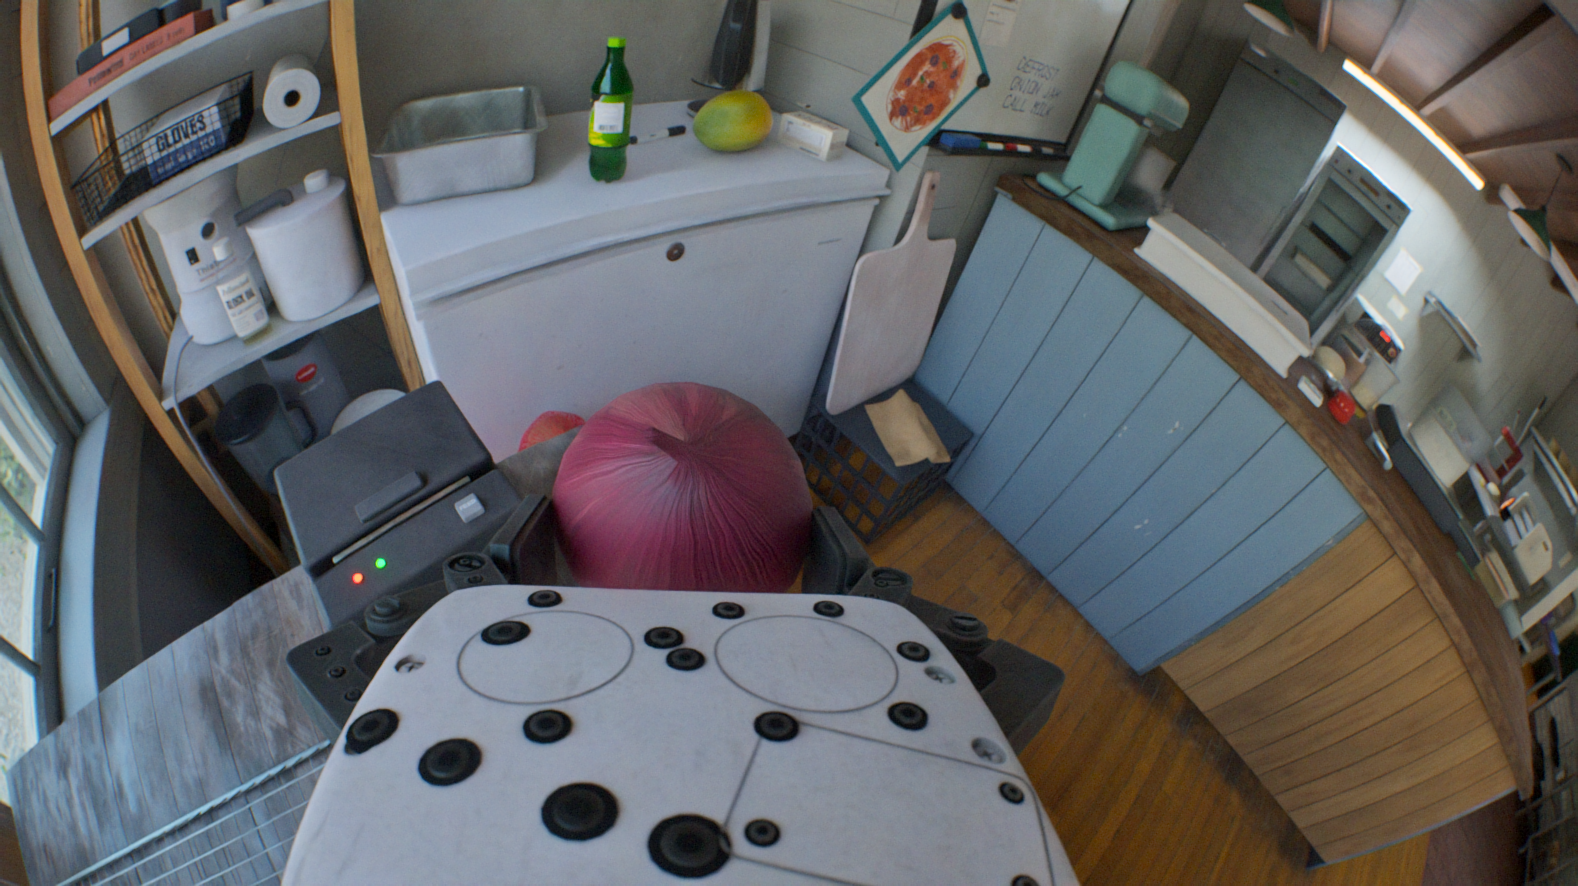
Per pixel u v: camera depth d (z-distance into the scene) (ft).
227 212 1.548
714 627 0.294
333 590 0.678
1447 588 2.068
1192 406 3.391
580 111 3.382
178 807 0.581
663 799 0.169
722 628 0.294
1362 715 2.787
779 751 0.201
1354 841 2.886
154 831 0.507
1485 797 1.576
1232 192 8.185
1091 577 4.723
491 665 0.231
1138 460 3.920
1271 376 2.787
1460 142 3.940
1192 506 3.681
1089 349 3.866
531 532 0.446
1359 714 2.811
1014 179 3.615
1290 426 2.833
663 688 0.231
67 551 1.073
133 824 0.479
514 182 2.245
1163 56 8.346
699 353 3.565
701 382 3.811
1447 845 3.407
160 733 0.651
